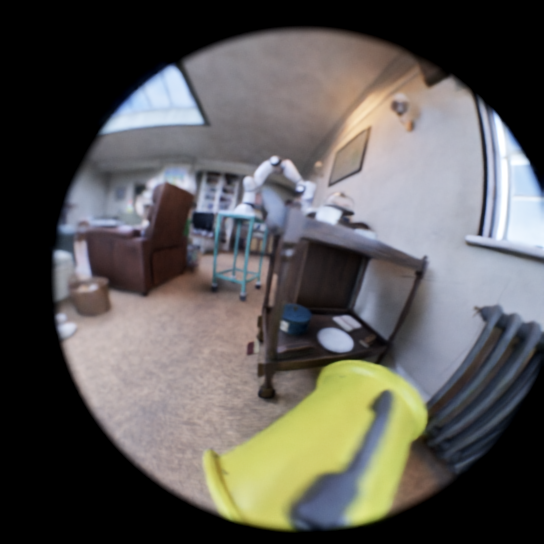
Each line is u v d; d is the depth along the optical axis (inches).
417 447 10.23
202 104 36.59
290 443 5.62
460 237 15.20
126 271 26.07
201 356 22.67
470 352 8.99
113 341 13.71
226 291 54.68
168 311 30.84
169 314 29.94
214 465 3.60
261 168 43.04
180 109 40.18
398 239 28.42
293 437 6.12
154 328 23.16
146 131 40.57
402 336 24.49
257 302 52.72
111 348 12.30
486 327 7.94
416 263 18.58
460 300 14.88
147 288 31.45
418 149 20.17
